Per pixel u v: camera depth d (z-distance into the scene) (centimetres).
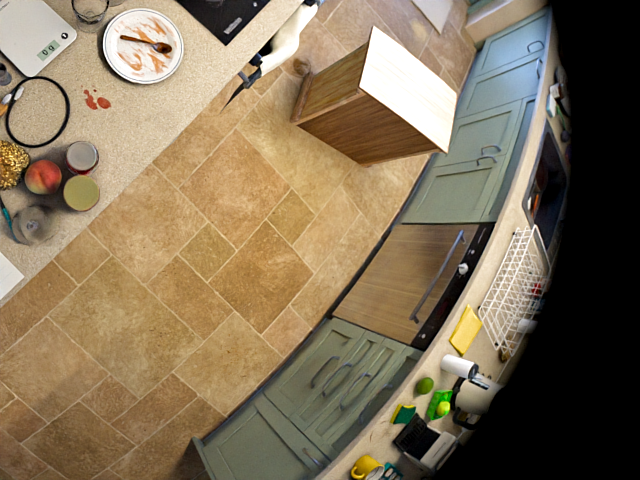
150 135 103.9
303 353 165.8
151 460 172.0
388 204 191.9
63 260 187.8
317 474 94.7
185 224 190.4
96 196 88.9
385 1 210.0
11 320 183.3
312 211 191.5
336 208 191.6
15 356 180.6
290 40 126.1
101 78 105.9
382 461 88.0
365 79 133.9
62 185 102.0
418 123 131.8
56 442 173.6
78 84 105.6
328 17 207.1
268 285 186.2
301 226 190.3
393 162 195.3
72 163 91.8
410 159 195.6
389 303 140.3
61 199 101.5
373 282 162.4
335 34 205.5
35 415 175.9
